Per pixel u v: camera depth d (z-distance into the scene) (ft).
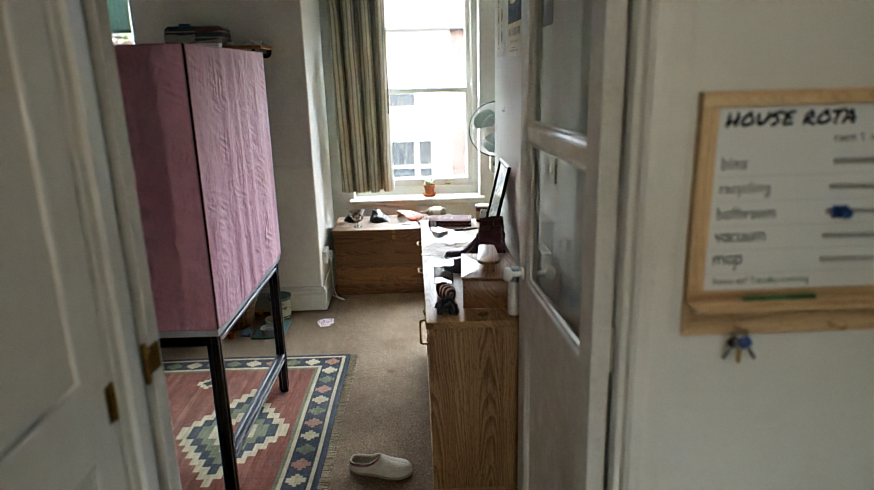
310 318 13.966
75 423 3.416
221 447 7.694
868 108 3.566
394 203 16.552
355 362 11.766
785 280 3.822
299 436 9.382
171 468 4.668
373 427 9.599
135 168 6.730
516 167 9.212
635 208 3.789
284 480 8.378
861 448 4.195
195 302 7.135
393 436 9.347
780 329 3.907
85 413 3.519
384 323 13.575
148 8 12.730
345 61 15.115
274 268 10.084
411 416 9.876
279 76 13.154
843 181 3.672
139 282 4.246
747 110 3.546
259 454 8.964
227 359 12.008
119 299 3.878
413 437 9.308
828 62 3.532
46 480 3.143
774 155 3.618
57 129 3.336
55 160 3.308
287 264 14.225
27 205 3.101
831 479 4.250
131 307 4.300
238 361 11.908
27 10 3.118
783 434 4.148
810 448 4.182
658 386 3.964
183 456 8.971
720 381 4.032
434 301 7.563
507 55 9.633
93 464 3.588
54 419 3.225
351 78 15.138
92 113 3.632
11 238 2.972
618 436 4.210
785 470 4.221
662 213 3.671
